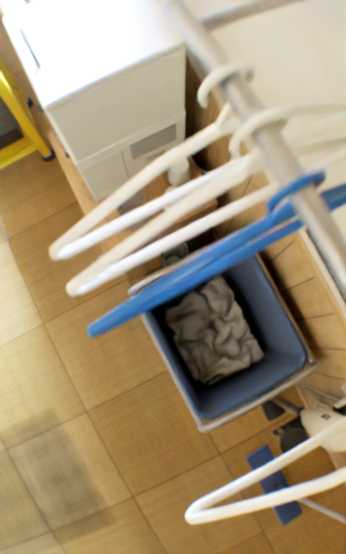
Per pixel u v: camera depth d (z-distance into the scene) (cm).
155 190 131.2
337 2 43.8
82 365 183.9
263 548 168.9
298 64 60.7
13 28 77.3
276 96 73.5
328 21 47.7
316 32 51.5
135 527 171.8
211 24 28.3
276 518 171.3
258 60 71.9
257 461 172.4
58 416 180.4
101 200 131.0
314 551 167.9
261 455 173.4
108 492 174.6
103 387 182.2
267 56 68.1
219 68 26.4
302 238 97.0
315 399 157.8
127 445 178.0
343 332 99.3
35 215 195.1
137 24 76.5
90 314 187.4
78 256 191.7
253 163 34.9
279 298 119.5
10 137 172.4
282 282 129.3
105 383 182.5
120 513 172.9
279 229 46.1
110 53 75.4
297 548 168.4
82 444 178.3
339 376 117.2
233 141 27.1
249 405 109.1
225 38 78.9
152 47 75.4
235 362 144.2
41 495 174.4
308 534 169.5
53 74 74.9
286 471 174.9
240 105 26.8
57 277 190.3
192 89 116.5
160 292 37.7
